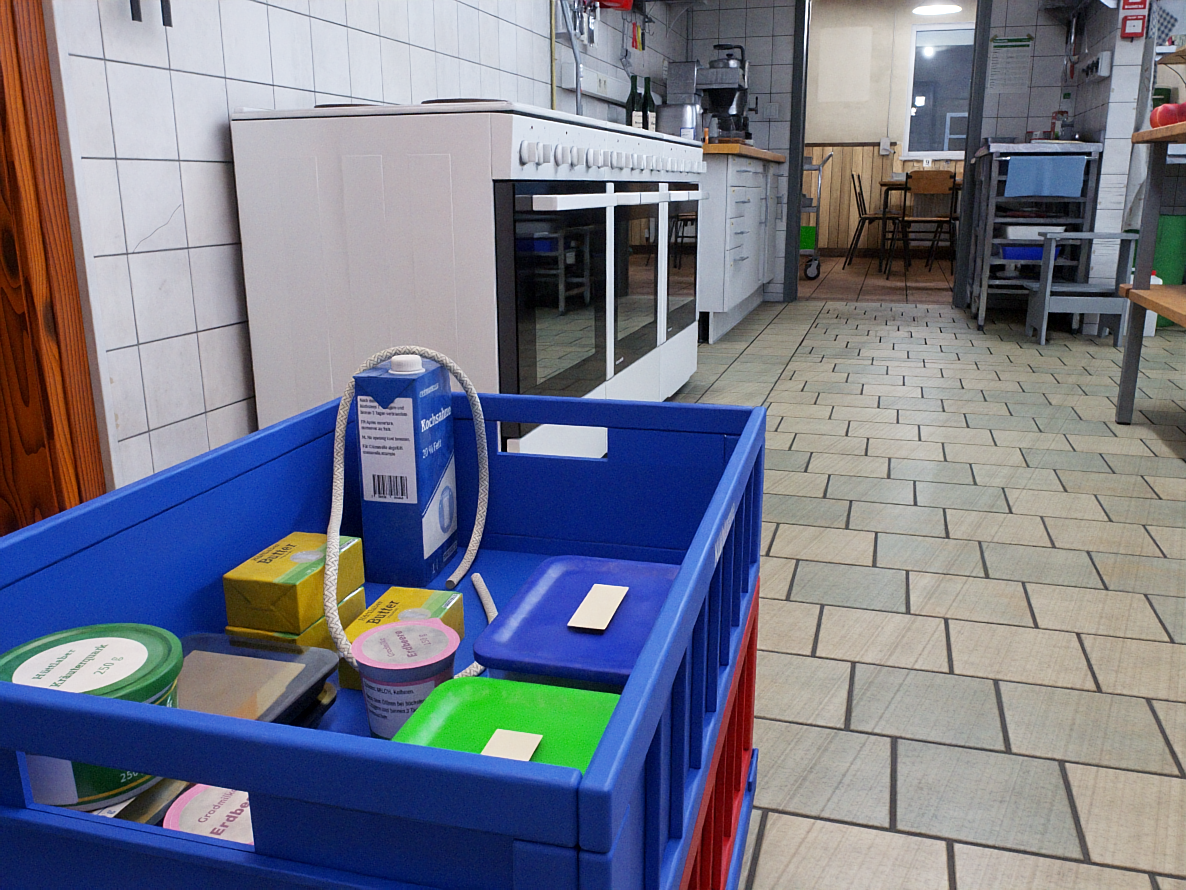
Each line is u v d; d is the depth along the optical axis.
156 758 0.370
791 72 5.780
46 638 0.530
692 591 0.486
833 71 9.554
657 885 0.445
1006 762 1.234
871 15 9.330
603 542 0.945
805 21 5.694
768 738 1.294
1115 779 1.195
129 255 1.717
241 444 0.767
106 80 1.638
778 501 2.266
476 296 1.839
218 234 1.942
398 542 0.877
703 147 4.218
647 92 4.881
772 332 4.862
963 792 1.174
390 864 0.365
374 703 0.612
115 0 1.640
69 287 1.616
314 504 0.880
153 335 1.789
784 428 2.944
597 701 0.540
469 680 0.564
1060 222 4.684
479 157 1.769
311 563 0.728
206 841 0.387
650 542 0.932
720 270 4.410
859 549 1.964
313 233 1.904
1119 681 1.433
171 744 0.367
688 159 3.192
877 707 1.369
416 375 0.847
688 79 5.027
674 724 0.497
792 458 2.621
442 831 0.354
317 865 0.374
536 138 1.855
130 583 0.653
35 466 1.639
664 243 2.933
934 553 1.940
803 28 5.691
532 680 0.625
